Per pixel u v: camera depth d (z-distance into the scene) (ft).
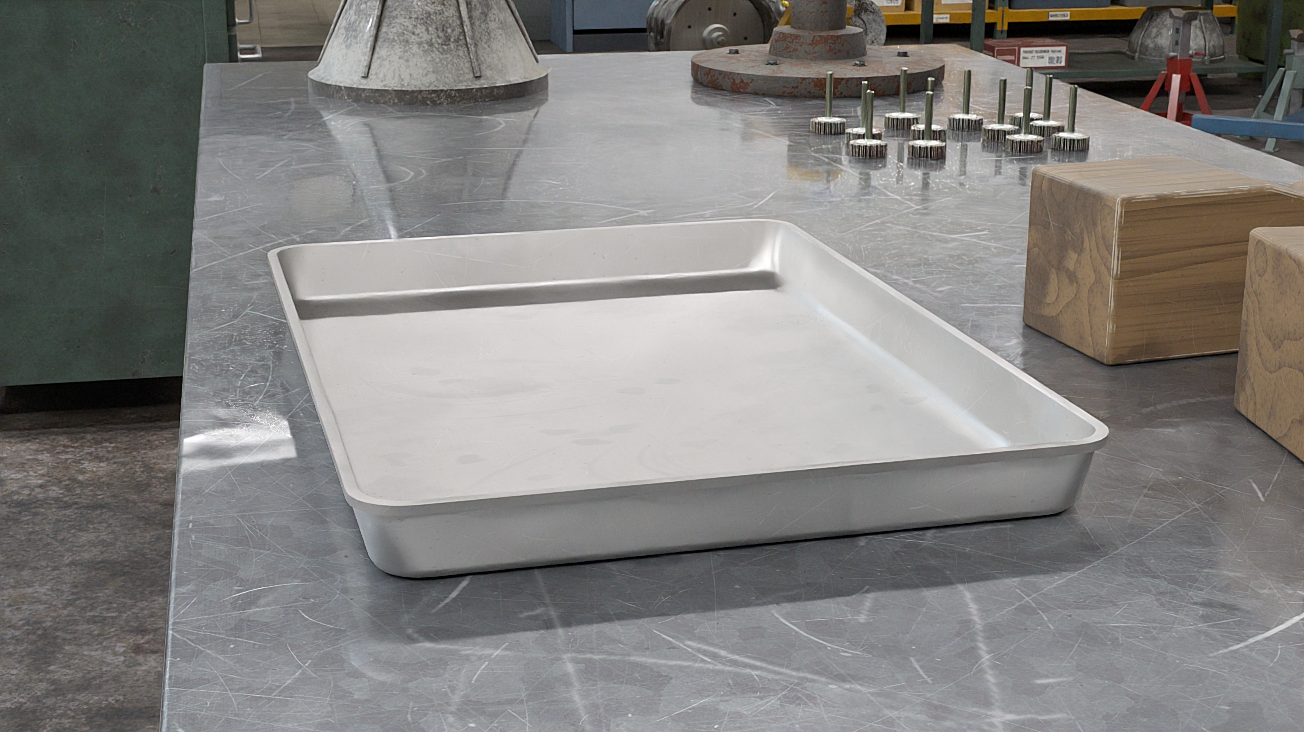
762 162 4.975
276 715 2.009
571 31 28.277
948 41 29.657
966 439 2.852
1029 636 2.200
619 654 2.152
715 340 3.360
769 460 2.762
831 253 3.511
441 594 2.311
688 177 4.783
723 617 2.249
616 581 2.350
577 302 3.606
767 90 6.036
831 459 2.766
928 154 5.027
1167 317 3.230
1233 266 3.246
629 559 2.417
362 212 4.383
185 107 11.206
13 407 12.113
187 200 11.360
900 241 4.113
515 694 2.057
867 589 2.328
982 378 2.889
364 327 3.437
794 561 2.412
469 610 2.266
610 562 2.407
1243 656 2.150
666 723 1.994
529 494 2.313
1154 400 3.048
